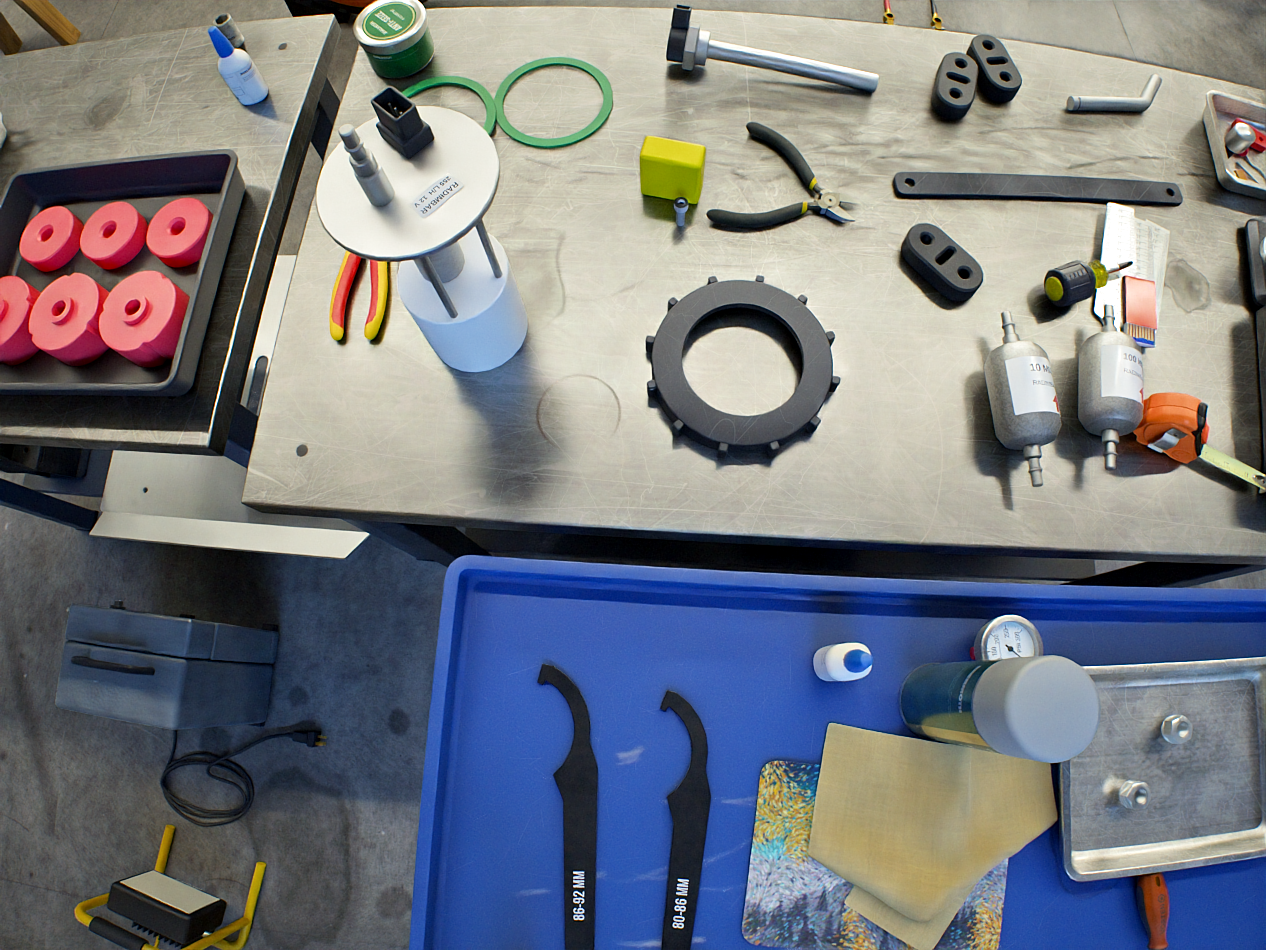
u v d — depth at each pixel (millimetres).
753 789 575
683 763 582
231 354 662
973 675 466
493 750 587
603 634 612
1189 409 559
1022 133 715
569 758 580
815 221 685
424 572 1463
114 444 642
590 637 611
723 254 676
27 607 1450
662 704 591
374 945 1264
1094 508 603
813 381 614
